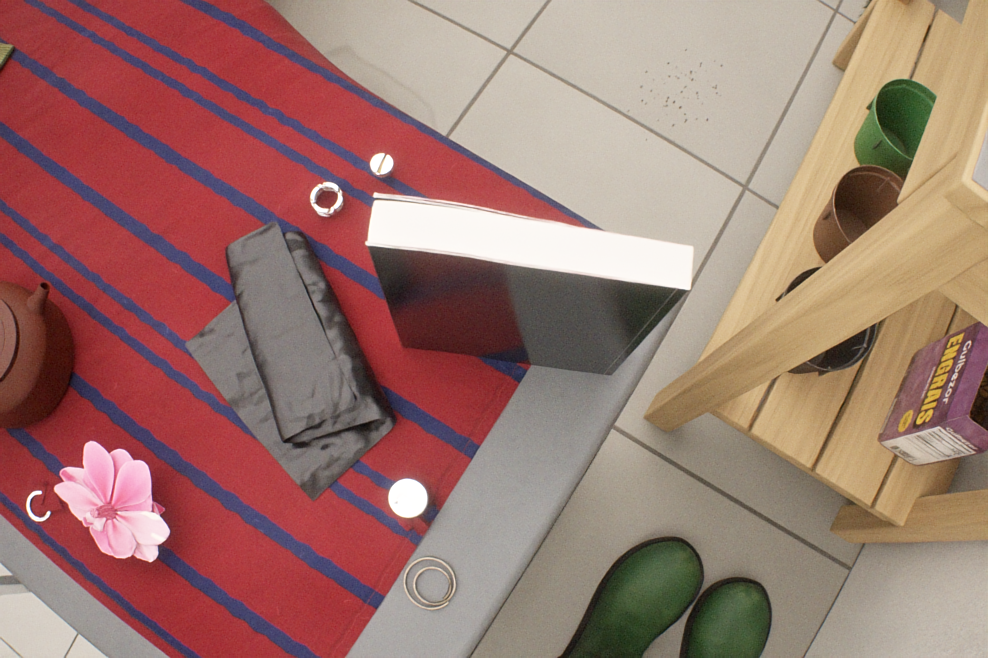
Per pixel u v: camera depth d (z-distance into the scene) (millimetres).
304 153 599
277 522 535
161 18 624
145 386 552
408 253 370
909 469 883
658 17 1256
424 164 599
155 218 582
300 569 528
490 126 1195
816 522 1078
